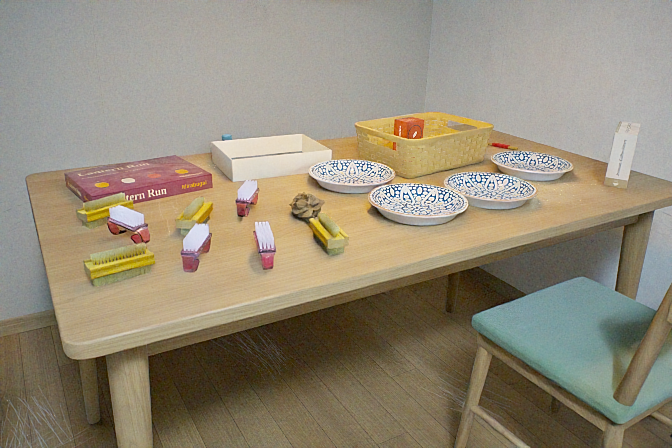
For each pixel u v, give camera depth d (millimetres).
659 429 1595
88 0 1732
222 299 810
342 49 2230
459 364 1863
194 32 1925
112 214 984
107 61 1818
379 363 1858
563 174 1434
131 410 829
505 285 2277
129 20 1810
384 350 1927
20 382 1714
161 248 963
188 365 1820
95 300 797
